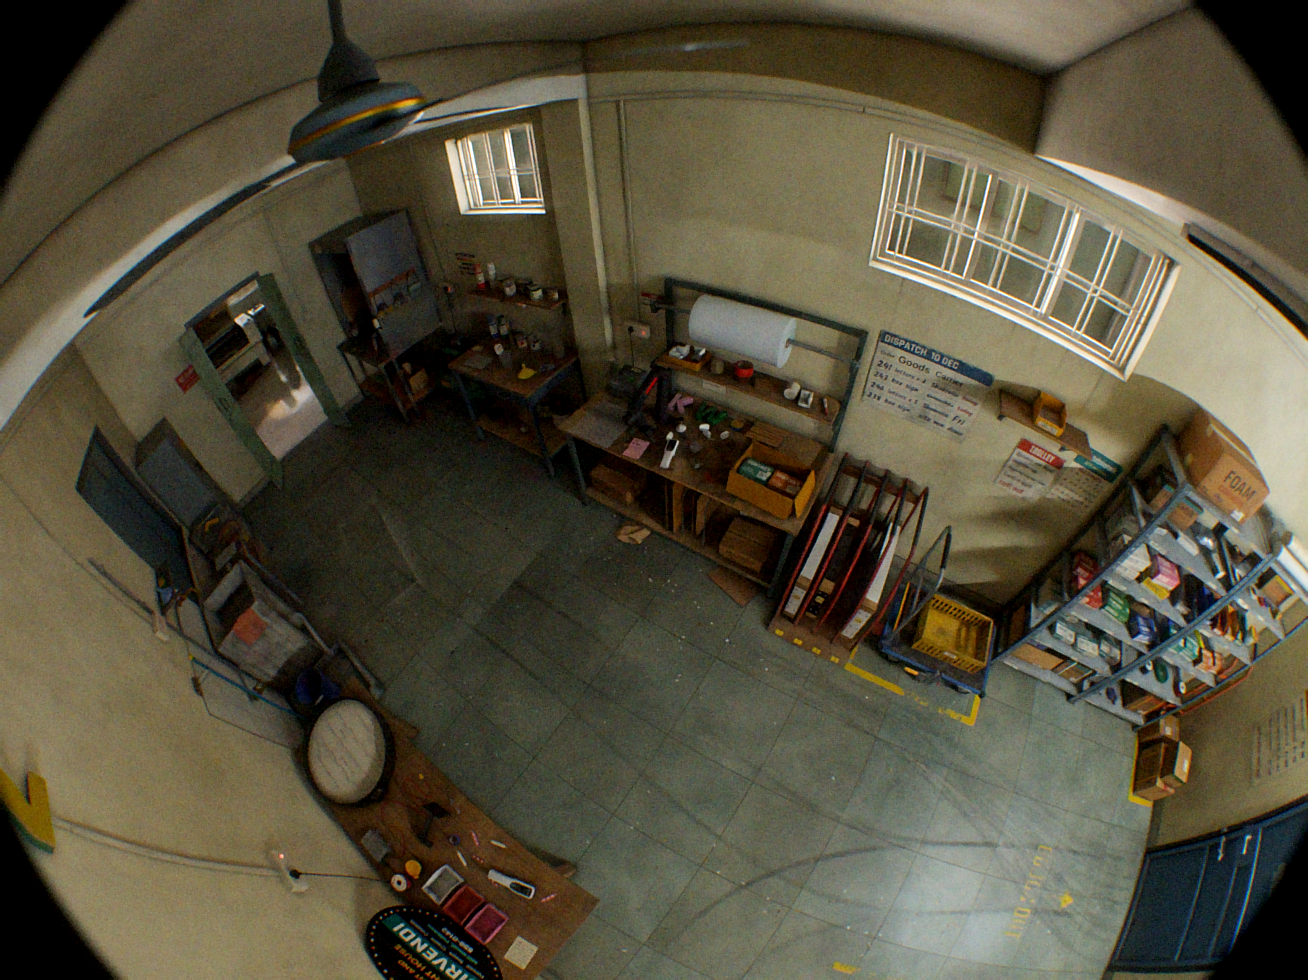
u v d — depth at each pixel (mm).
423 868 1378
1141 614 1548
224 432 3094
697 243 2139
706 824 1948
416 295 3594
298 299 3333
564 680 2521
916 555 2749
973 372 1743
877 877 1628
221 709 1331
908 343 1867
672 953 1460
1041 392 1530
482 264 3155
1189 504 1076
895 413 2172
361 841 1386
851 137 1341
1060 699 2073
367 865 1325
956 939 1241
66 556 648
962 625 2370
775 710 2351
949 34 685
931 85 985
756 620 2735
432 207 2944
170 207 546
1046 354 1440
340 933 749
